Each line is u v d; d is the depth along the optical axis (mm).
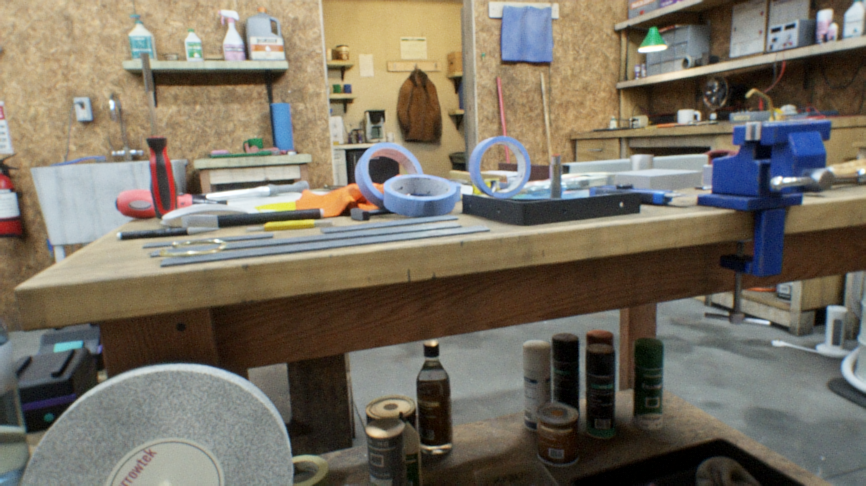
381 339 598
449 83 5883
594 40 3739
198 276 457
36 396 607
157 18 2937
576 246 564
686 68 3217
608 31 3761
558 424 1123
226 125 3120
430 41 5750
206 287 460
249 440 477
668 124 3205
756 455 1152
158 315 489
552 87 3699
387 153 792
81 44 2854
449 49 5825
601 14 3725
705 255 717
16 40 2771
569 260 564
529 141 3710
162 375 454
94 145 2941
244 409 474
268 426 481
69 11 2818
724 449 1123
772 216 619
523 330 2585
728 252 728
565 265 655
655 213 627
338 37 5464
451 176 1240
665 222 593
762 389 1904
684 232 603
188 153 3083
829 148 2227
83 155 2933
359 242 518
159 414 455
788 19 2872
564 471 1125
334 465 1186
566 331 2545
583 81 3763
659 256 695
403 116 5644
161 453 457
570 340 1288
